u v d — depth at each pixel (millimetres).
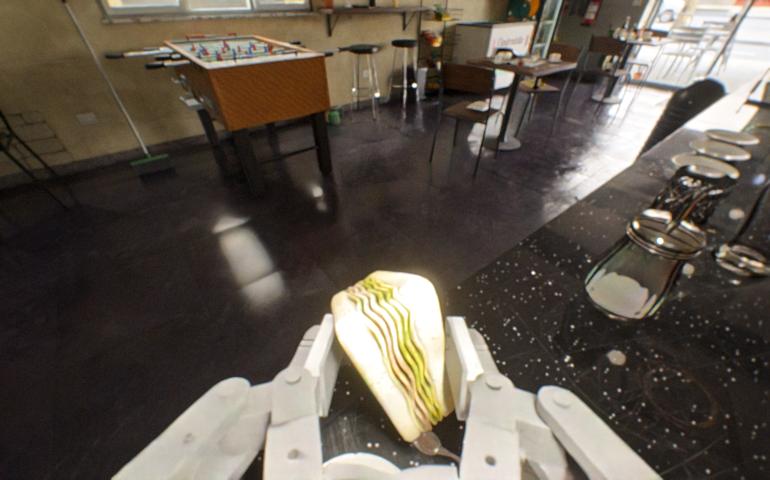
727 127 907
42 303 1545
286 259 1803
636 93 4428
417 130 3451
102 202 2270
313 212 2181
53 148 2480
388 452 268
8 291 1604
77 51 2301
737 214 555
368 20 3560
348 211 2193
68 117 2449
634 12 4635
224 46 2509
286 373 98
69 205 2237
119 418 1135
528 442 89
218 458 91
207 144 3116
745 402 302
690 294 409
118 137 2704
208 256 1820
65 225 2049
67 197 2321
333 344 120
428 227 2050
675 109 2341
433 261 1795
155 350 1348
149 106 2727
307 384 94
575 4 5041
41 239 1935
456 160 2852
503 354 340
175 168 2701
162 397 1194
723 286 420
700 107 2238
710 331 365
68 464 1025
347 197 2339
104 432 1099
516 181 2546
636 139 3273
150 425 1117
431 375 149
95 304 1541
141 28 2448
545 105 4214
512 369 327
